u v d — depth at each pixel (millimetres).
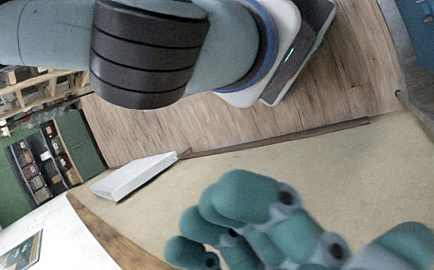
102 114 2378
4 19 90
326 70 782
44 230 1008
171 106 1478
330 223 351
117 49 141
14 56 119
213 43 226
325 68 781
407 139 433
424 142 364
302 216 63
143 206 890
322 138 790
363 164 473
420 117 378
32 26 110
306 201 467
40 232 951
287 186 75
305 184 543
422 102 431
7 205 1782
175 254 85
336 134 756
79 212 1107
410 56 409
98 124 2621
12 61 124
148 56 151
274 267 73
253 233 81
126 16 122
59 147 2435
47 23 118
